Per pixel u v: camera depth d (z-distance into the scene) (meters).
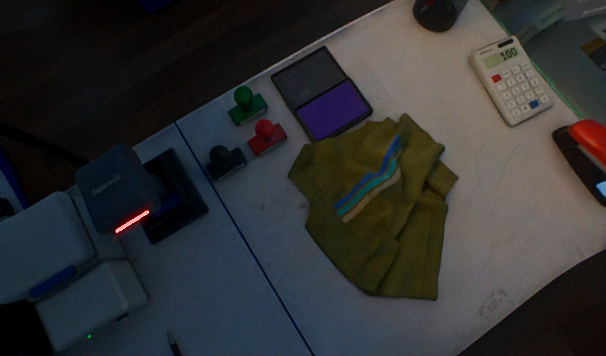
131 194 0.330
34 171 1.460
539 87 0.534
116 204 0.328
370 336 0.480
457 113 0.541
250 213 0.510
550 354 1.335
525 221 0.510
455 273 0.496
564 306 1.369
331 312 0.486
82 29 1.590
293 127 0.535
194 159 0.525
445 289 0.492
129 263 0.486
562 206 0.515
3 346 0.426
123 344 0.475
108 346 0.474
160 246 0.501
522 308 1.366
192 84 1.536
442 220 0.506
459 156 0.528
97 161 0.342
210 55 1.563
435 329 0.482
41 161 1.468
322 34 1.585
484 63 0.538
